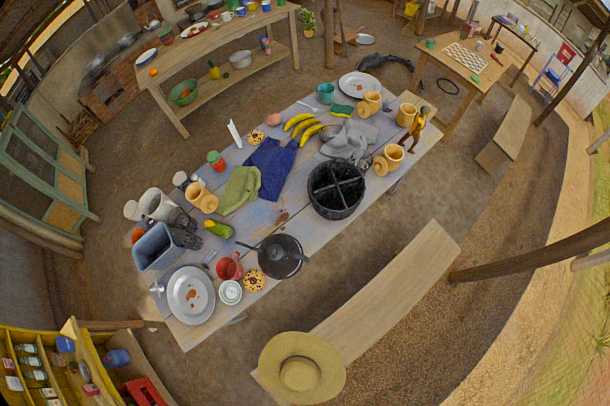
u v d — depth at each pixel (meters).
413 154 0.998
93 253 1.537
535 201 1.662
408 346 1.289
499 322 1.276
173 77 2.472
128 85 2.186
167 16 2.256
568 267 1.353
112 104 2.158
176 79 2.441
